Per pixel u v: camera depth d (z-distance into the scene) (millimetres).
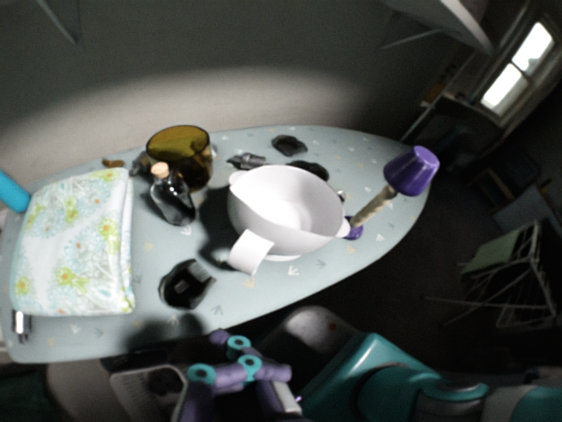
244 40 237
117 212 184
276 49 273
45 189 160
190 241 227
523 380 106
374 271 1176
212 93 306
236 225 175
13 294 75
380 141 463
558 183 1250
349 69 367
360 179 358
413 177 155
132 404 342
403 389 176
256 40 245
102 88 190
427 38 320
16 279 86
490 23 571
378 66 380
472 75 1107
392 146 465
